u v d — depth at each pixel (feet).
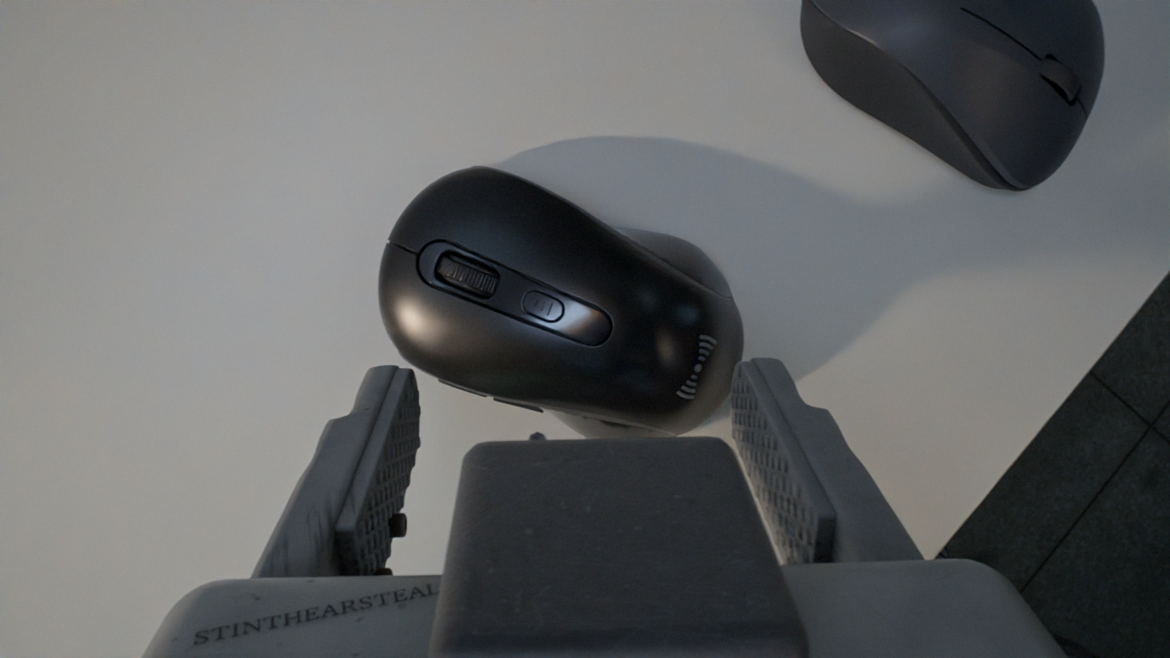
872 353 0.901
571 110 0.852
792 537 0.514
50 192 0.815
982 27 0.754
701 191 0.871
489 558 0.253
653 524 0.269
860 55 0.804
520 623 0.228
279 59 0.824
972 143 0.806
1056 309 0.915
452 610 0.233
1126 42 0.897
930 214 0.894
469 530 0.267
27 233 0.817
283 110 0.828
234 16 0.817
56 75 0.807
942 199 0.893
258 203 0.834
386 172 0.842
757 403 0.598
